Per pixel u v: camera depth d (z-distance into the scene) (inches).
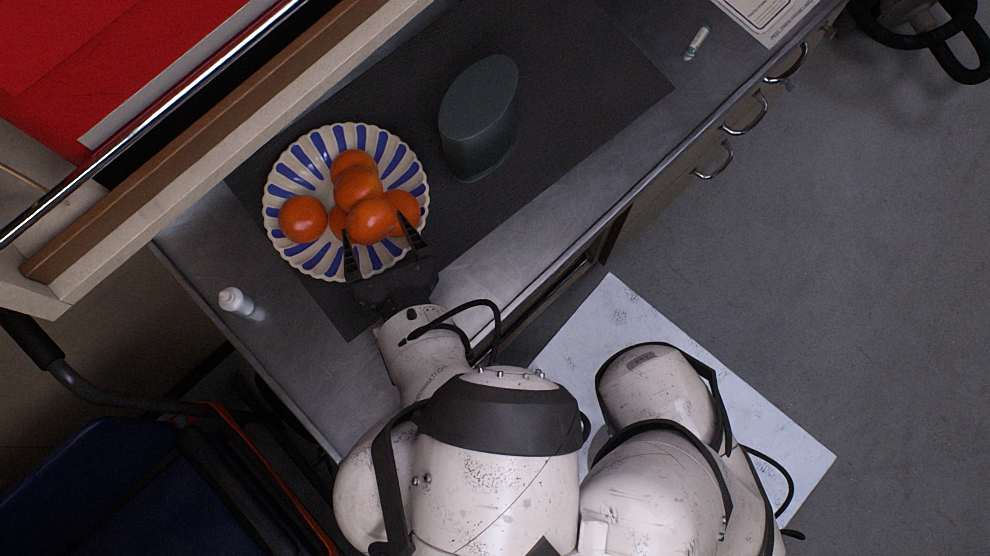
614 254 70.59
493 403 18.86
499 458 18.67
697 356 45.03
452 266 42.91
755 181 76.76
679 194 76.60
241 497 44.30
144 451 46.05
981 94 78.42
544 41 45.81
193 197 22.93
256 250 43.33
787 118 78.23
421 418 20.73
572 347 45.29
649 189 54.59
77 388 37.75
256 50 22.55
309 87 23.25
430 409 20.23
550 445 18.92
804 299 73.96
